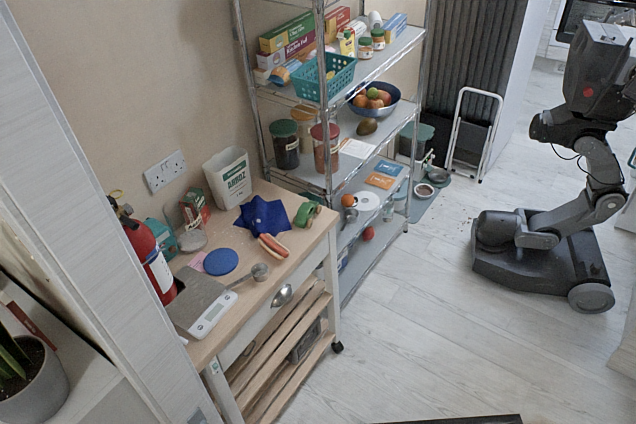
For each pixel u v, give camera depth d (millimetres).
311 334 1946
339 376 2060
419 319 2263
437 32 2648
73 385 980
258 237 1490
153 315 930
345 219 2084
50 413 919
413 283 2427
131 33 1156
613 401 1934
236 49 1483
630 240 2596
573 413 1904
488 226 2279
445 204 2872
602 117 1741
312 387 2026
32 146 607
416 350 2140
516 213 2335
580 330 2188
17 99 570
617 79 1584
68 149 650
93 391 969
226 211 1588
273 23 1586
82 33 1054
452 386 2007
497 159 3194
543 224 2235
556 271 2242
